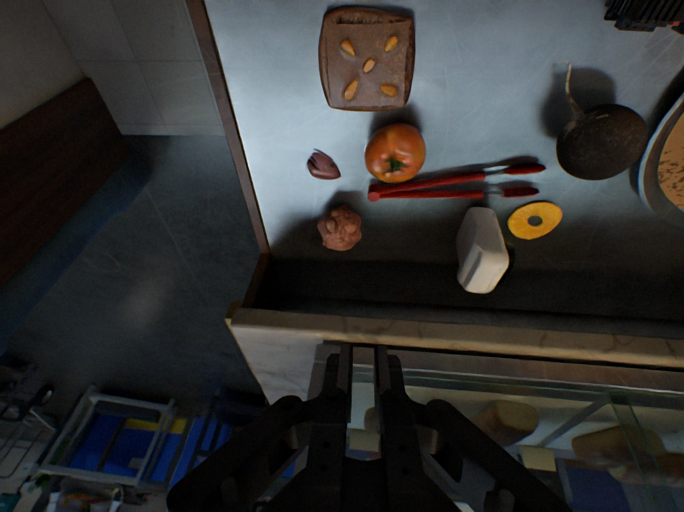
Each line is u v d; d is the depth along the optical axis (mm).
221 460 124
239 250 2052
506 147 466
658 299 653
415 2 361
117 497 3563
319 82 431
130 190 1577
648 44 366
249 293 610
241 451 127
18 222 1132
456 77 410
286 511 108
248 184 560
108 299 2636
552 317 713
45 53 1223
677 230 534
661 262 585
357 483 116
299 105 456
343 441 128
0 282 1089
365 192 547
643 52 372
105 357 3480
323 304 759
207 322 2726
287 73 428
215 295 2432
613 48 372
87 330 3071
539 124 439
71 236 1322
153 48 1274
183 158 1616
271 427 138
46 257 1233
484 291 498
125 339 3121
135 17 1206
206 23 397
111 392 4280
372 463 124
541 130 444
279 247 663
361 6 369
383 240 619
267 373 660
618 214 524
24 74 1156
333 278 713
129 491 3871
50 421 4728
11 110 1122
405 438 126
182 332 2898
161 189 1770
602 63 383
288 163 523
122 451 4113
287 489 115
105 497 4255
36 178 1183
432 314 730
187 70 1319
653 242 556
